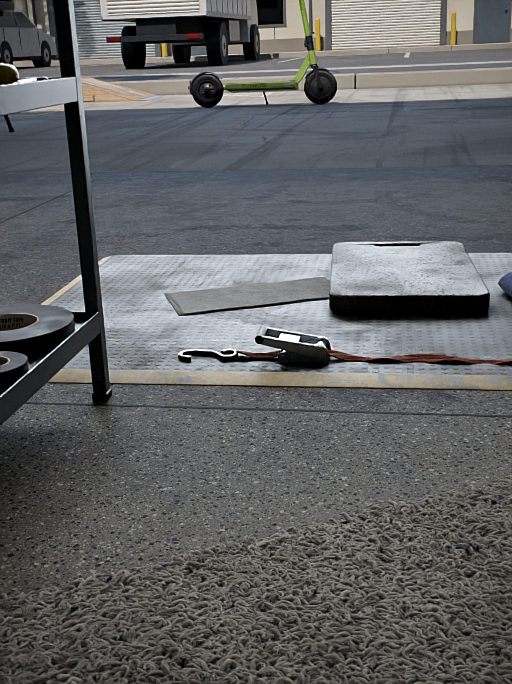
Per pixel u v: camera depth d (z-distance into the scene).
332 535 0.892
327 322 1.582
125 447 1.148
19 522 0.977
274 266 1.991
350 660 0.714
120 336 1.552
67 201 3.020
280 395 1.296
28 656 0.733
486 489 0.970
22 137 5.285
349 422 1.195
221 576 0.831
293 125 5.379
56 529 0.960
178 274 1.955
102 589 0.818
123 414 1.252
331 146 4.259
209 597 0.800
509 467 1.055
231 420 1.217
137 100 8.371
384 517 0.919
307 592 0.800
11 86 0.983
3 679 0.712
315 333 1.525
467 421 1.184
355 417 1.210
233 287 1.825
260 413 1.236
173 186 3.252
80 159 1.199
